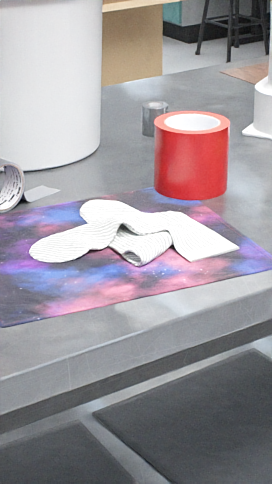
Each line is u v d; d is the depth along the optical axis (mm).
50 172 1599
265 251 1325
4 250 1337
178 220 1407
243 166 1613
